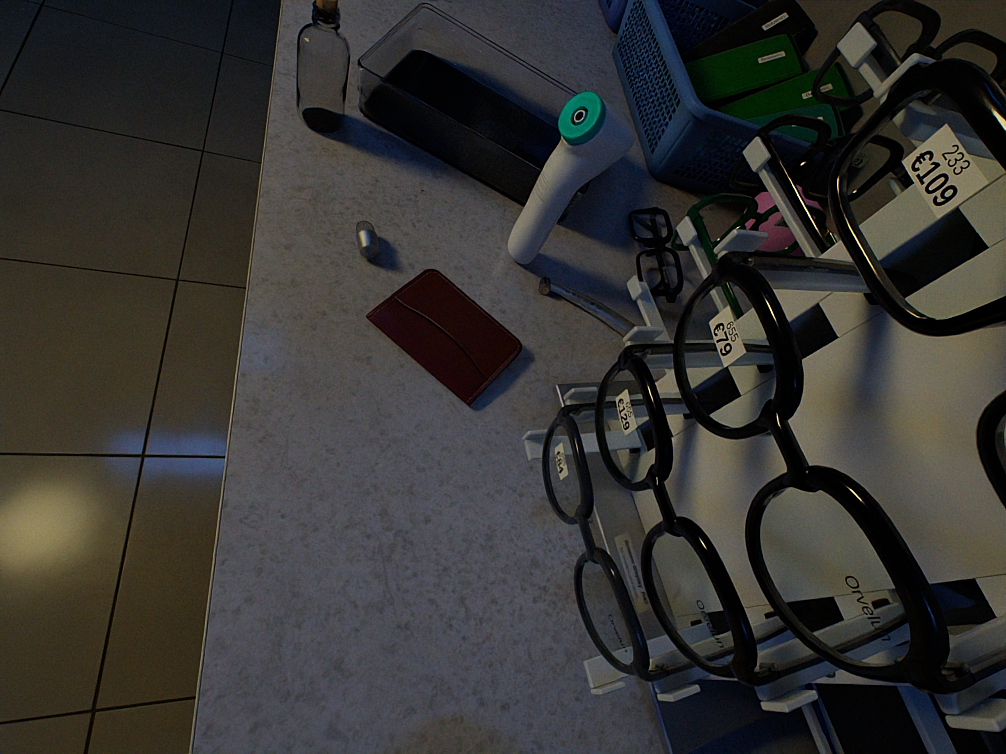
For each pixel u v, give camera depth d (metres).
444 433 0.359
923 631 0.116
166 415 1.090
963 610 0.302
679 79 0.521
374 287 0.393
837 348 0.227
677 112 0.538
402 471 0.336
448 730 0.281
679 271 0.487
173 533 1.000
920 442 0.201
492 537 0.338
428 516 0.329
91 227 1.215
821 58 0.638
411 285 0.395
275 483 0.306
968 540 0.189
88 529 0.956
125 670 0.886
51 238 1.170
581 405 0.262
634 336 0.222
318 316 0.365
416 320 0.384
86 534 0.951
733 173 0.304
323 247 0.393
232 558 0.281
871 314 0.214
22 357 1.043
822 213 0.371
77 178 1.257
